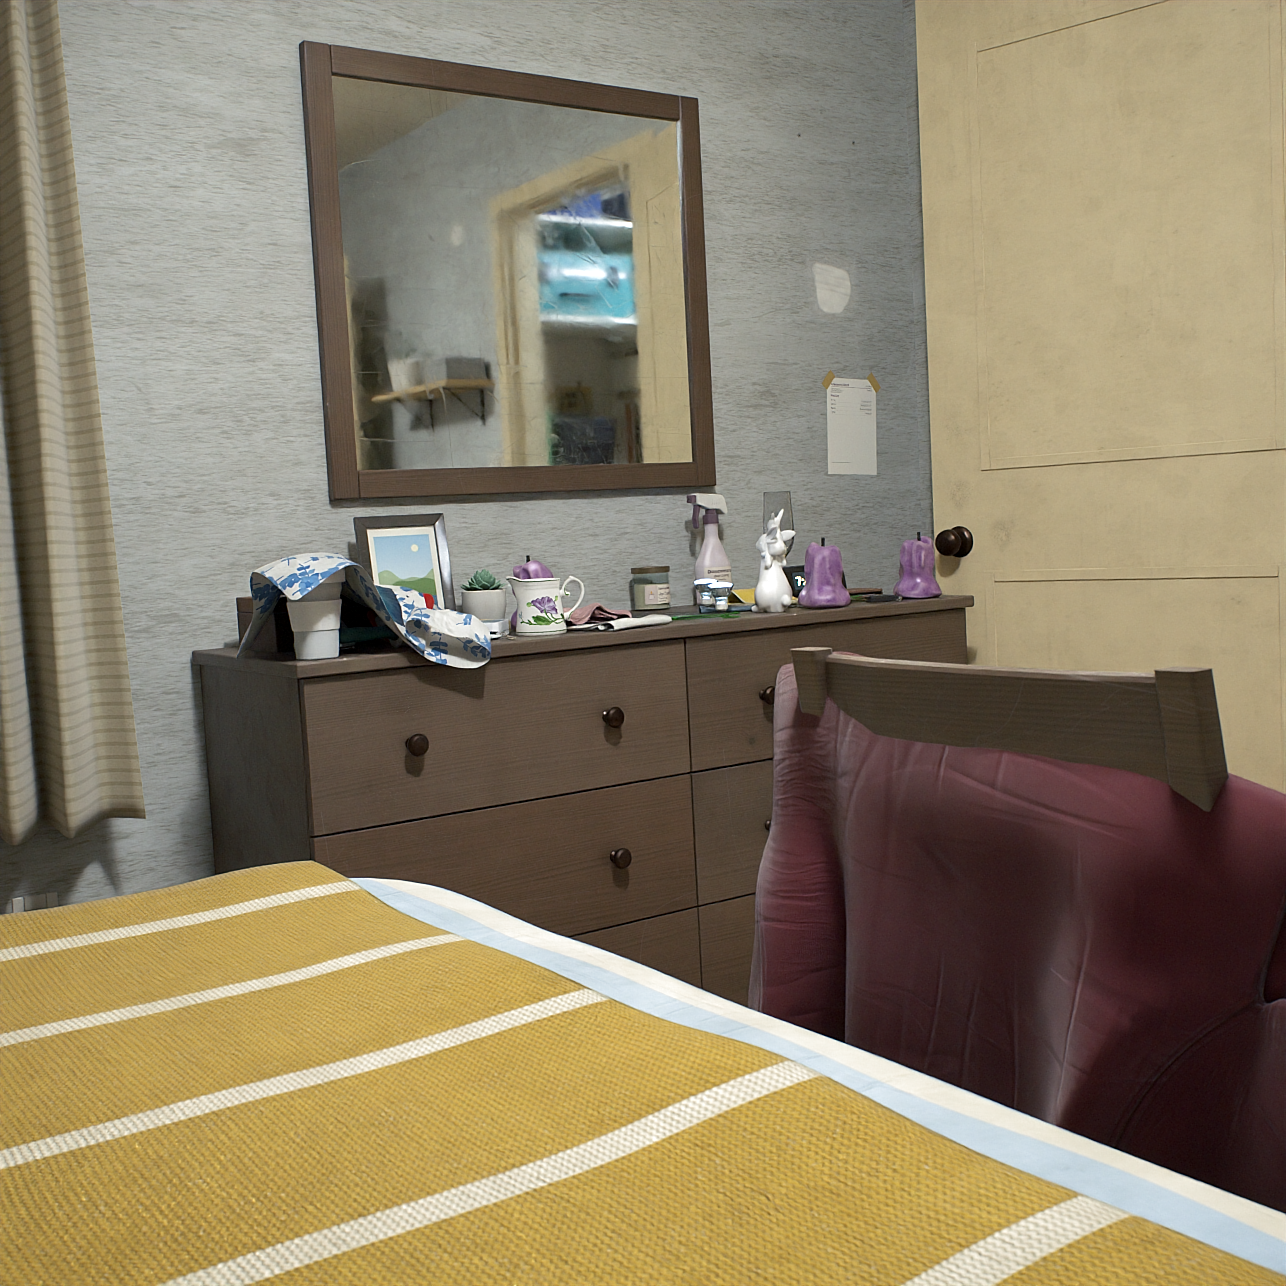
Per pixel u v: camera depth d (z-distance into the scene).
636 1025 1.020
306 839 2.209
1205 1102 0.976
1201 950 0.959
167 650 2.531
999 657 3.069
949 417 3.093
